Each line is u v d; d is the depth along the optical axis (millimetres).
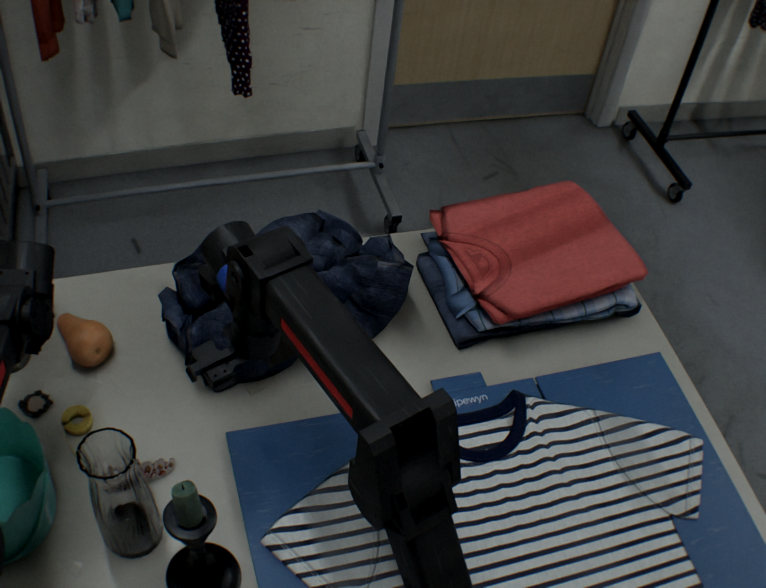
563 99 3149
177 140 2715
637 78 3062
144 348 1210
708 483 1127
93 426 1109
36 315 798
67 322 1176
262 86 2649
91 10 1796
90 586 953
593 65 3055
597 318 1286
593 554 1035
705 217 2885
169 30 1850
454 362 1249
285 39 2537
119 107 2548
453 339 1264
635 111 3085
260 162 2839
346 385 694
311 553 1004
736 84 3227
